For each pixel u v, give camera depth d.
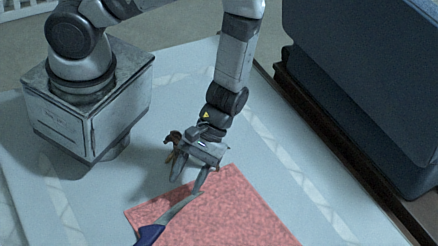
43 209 1.103
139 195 1.173
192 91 1.457
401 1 0.973
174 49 1.594
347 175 1.310
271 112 1.440
